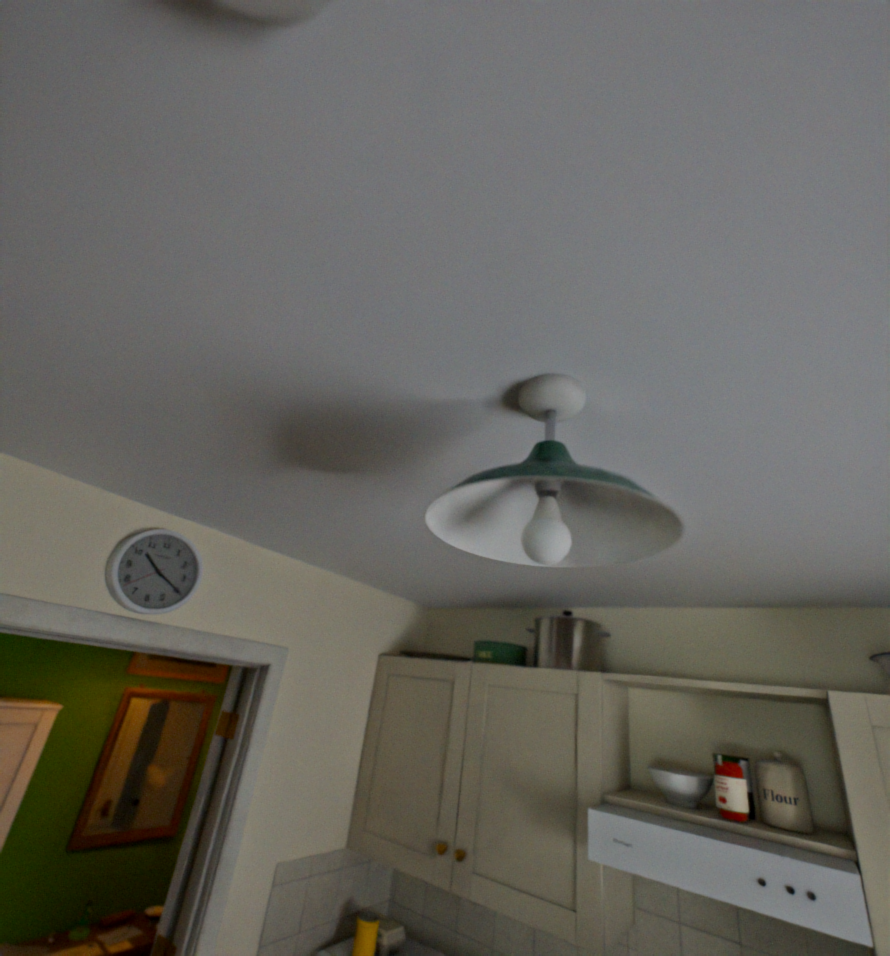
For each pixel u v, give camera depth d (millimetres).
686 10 286
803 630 1475
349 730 1843
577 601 1811
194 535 1453
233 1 280
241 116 372
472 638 2145
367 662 1969
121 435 941
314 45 325
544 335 549
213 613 1469
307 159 396
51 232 499
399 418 755
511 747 1552
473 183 398
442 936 1720
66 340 672
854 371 541
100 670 2400
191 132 388
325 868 1665
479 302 515
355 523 1270
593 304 499
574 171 379
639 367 579
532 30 303
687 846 1094
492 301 512
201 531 1473
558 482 583
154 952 1363
